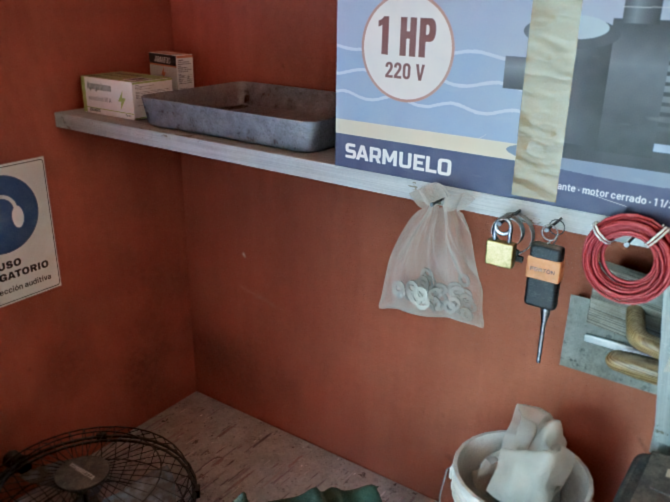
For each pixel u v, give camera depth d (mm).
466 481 1085
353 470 1381
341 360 1347
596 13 644
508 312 1106
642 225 648
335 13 1130
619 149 667
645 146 653
